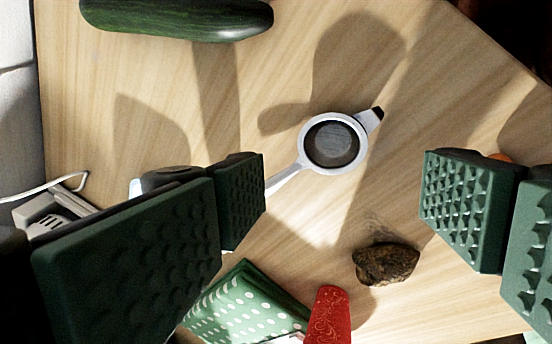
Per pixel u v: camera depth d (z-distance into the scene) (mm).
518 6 414
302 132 243
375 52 205
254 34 209
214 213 56
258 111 266
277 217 341
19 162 422
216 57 249
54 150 422
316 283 391
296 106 250
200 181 51
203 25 200
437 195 69
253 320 431
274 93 250
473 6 550
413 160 242
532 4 381
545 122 194
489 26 507
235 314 440
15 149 399
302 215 325
